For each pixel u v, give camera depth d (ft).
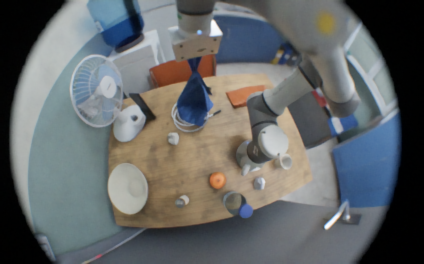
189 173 1.477
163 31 3.030
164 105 1.837
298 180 1.372
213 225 1.787
